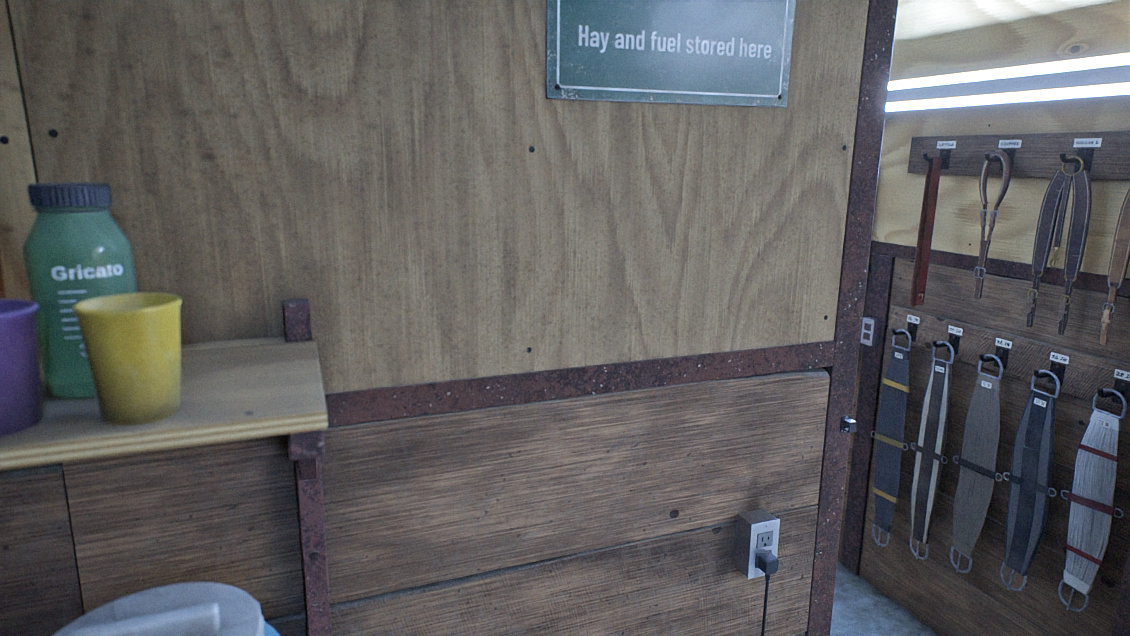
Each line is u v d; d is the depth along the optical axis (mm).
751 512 1320
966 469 2504
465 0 951
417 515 1085
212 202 893
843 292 1294
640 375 1173
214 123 876
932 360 2684
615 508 1215
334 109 921
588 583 1228
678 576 1298
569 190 1062
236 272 920
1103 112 2078
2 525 889
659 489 1241
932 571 2757
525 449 1127
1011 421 2407
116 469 919
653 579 1279
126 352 618
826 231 1254
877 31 1199
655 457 1223
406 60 940
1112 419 2046
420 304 1016
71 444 606
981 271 2392
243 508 988
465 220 1014
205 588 753
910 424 2802
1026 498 2304
